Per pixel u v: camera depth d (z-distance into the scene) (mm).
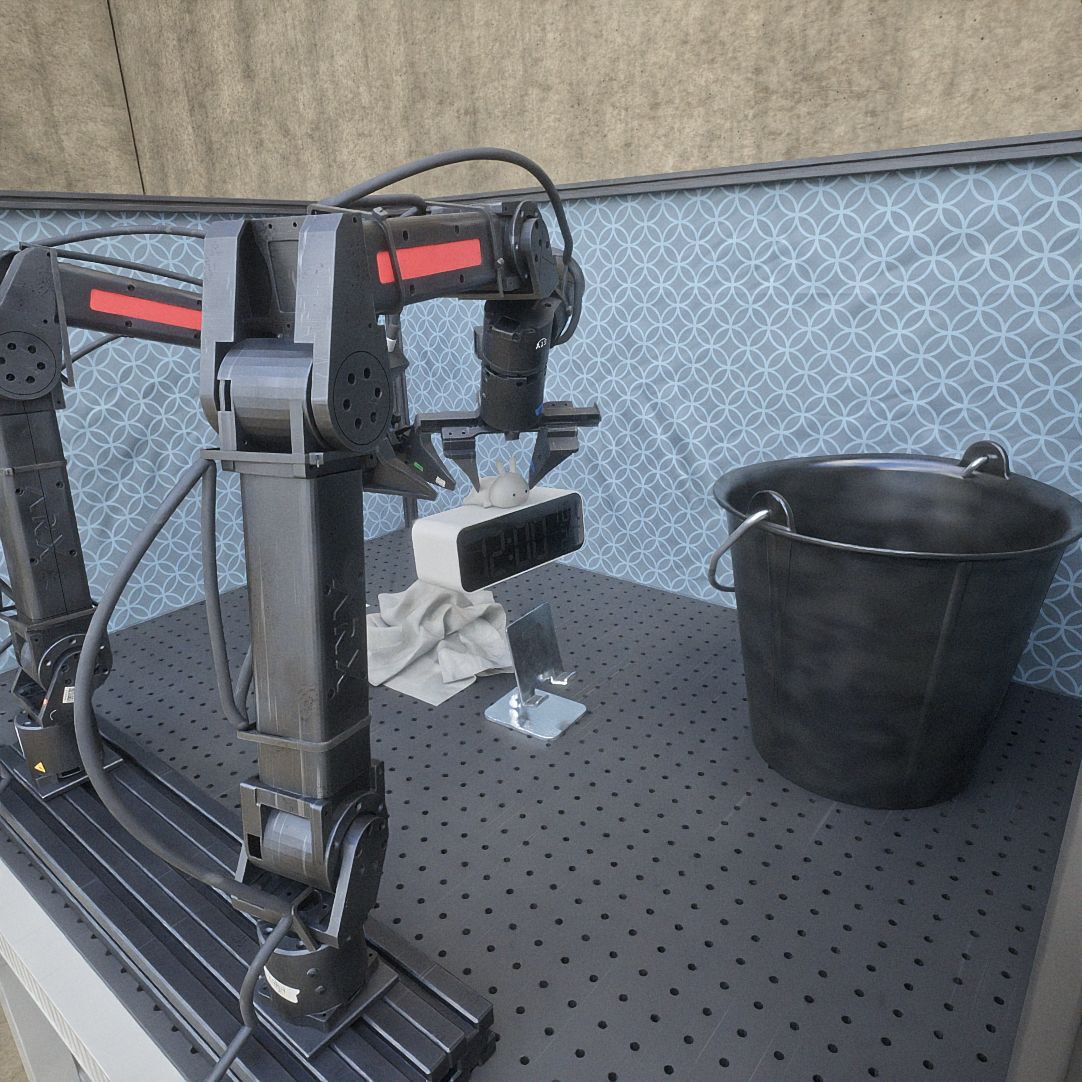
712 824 694
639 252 1044
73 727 702
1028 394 811
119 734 788
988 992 530
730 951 568
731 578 1098
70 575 679
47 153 1621
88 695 382
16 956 601
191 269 1093
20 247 667
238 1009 499
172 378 1101
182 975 516
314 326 383
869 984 539
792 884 626
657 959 563
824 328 922
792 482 843
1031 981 128
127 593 1108
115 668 1004
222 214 1112
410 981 514
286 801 448
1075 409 789
